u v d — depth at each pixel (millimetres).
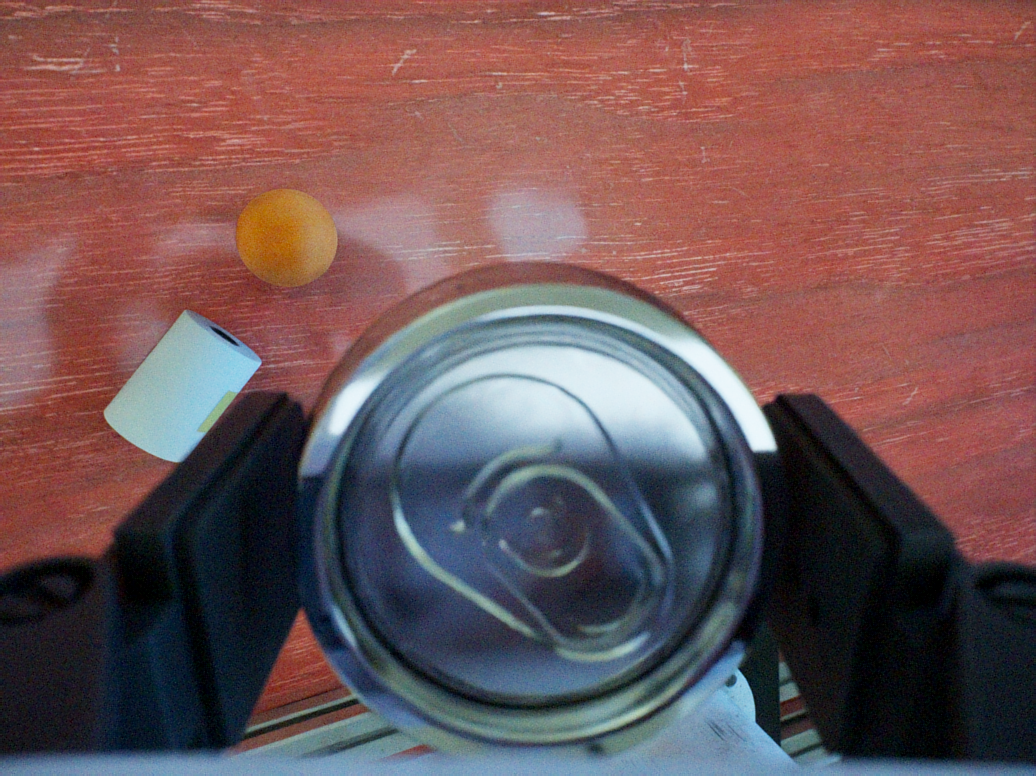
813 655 87
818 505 86
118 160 325
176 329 320
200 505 78
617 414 91
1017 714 53
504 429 90
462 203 381
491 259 392
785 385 476
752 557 90
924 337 510
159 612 72
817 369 483
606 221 411
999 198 508
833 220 464
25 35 305
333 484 85
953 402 532
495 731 90
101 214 327
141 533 71
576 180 400
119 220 330
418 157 369
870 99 455
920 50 461
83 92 316
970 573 69
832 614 82
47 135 314
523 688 94
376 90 356
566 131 393
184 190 336
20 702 54
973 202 501
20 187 315
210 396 322
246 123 339
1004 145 500
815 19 431
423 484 90
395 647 93
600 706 94
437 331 84
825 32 435
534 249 399
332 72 348
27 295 323
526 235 396
